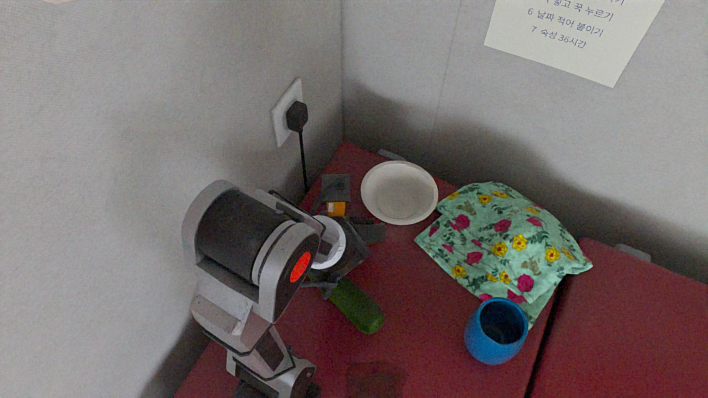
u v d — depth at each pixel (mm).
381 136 1105
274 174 898
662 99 742
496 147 972
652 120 776
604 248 872
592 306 817
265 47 701
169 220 651
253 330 436
